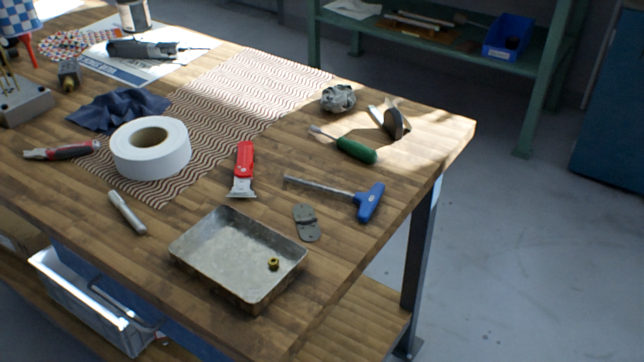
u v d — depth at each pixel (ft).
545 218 7.218
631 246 6.802
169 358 4.893
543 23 8.821
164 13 12.809
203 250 3.051
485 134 8.741
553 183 7.770
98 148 3.766
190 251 3.047
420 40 8.338
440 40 8.237
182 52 4.859
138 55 4.844
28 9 4.469
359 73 10.382
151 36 5.245
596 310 6.065
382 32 8.584
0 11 4.343
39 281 5.617
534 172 7.970
